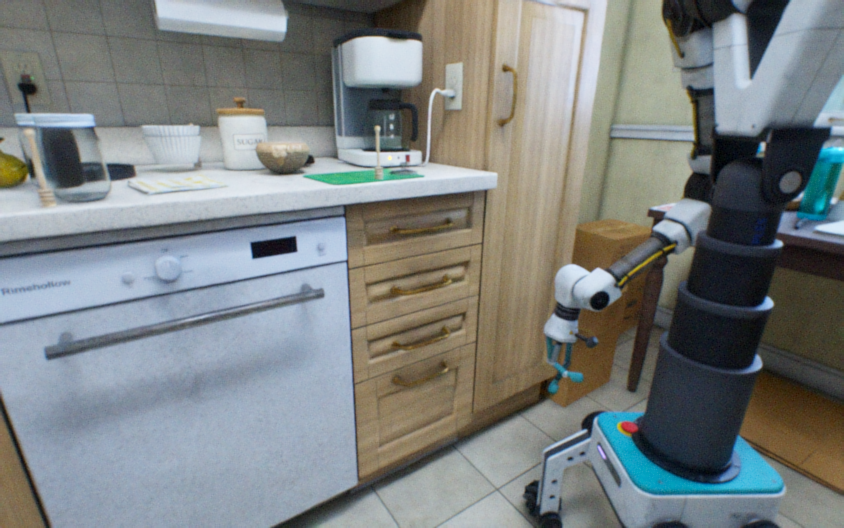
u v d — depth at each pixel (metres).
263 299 0.853
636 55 2.132
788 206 1.482
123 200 0.689
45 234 0.615
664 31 2.006
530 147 1.165
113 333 0.678
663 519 0.801
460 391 1.292
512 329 1.349
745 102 0.651
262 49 1.261
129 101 1.123
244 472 0.942
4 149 1.009
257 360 0.883
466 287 1.180
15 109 1.009
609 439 0.908
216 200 0.728
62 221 0.622
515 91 1.021
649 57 2.082
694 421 0.786
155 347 0.767
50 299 0.659
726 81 0.690
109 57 1.076
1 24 0.958
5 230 0.590
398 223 1.000
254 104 1.290
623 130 2.241
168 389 0.800
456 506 1.210
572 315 1.027
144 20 1.093
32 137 0.602
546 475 1.063
